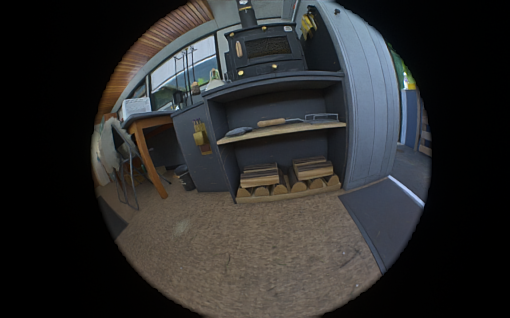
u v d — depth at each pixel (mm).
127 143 512
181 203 665
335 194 526
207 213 565
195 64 951
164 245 321
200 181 749
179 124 607
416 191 228
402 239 122
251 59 467
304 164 638
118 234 240
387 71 251
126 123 435
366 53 249
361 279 113
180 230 432
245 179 587
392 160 430
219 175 716
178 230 430
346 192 510
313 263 243
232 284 207
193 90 556
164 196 721
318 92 565
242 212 553
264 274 242
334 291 123
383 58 224
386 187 397
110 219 317
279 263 275
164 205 640
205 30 713
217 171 706
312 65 582
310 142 679
